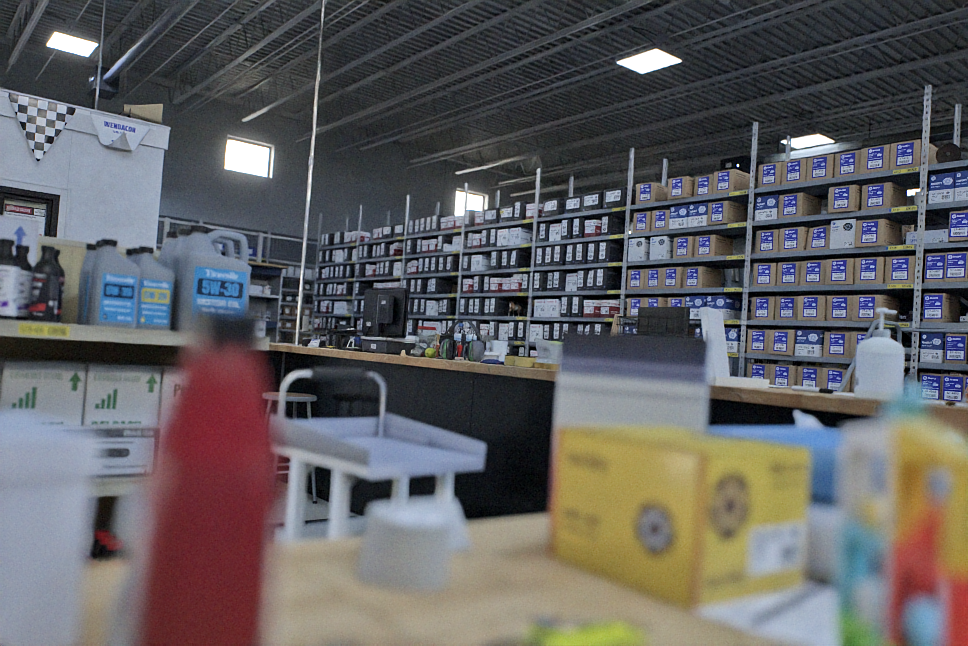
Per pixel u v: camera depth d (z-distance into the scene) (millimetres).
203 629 324
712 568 705
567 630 607
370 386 4473
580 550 809
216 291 2205
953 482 427
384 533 697
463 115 11827
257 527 333
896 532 485
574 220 6819
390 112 13583
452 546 828
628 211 6324
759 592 747
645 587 734
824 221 5241
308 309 13384
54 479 506
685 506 702
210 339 384
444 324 8302
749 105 10474
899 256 4631
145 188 5377
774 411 2463
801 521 788
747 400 2487
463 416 3751
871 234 4737
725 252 5766
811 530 807
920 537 462
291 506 1370
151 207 5404
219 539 326
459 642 580
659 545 723
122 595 495
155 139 5394
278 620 599
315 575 720
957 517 425
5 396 2036
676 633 632
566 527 830
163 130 5426
